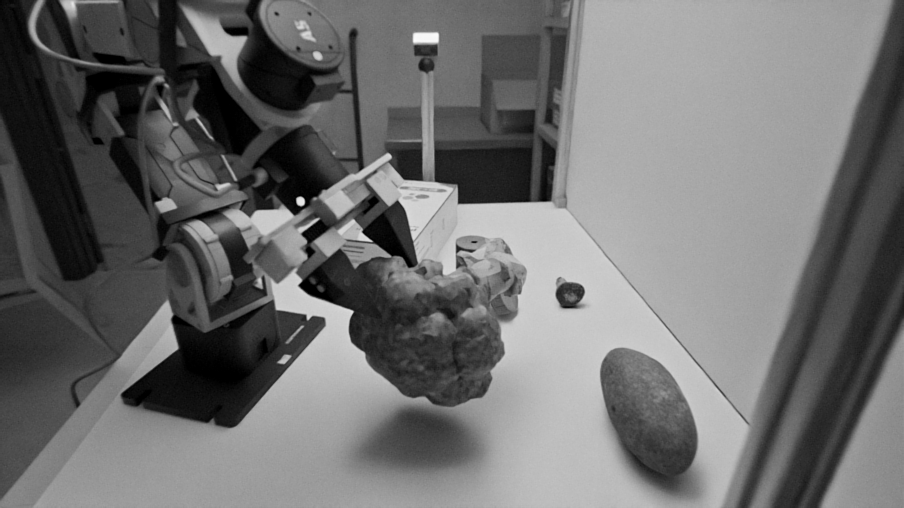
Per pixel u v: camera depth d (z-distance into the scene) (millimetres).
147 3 337
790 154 401
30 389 1802
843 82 350
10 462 1508
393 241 422
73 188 2518
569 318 626
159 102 504
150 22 340
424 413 477
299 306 652
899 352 317
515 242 835
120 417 472
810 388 152
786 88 403
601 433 454
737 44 460
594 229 837
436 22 2173
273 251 317
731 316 483
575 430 457
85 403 494
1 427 1636
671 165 584
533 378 522
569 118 926
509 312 624
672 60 573
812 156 379
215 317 489
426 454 432
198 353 505
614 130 742
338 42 331
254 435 452
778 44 410
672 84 575
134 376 526
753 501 187
